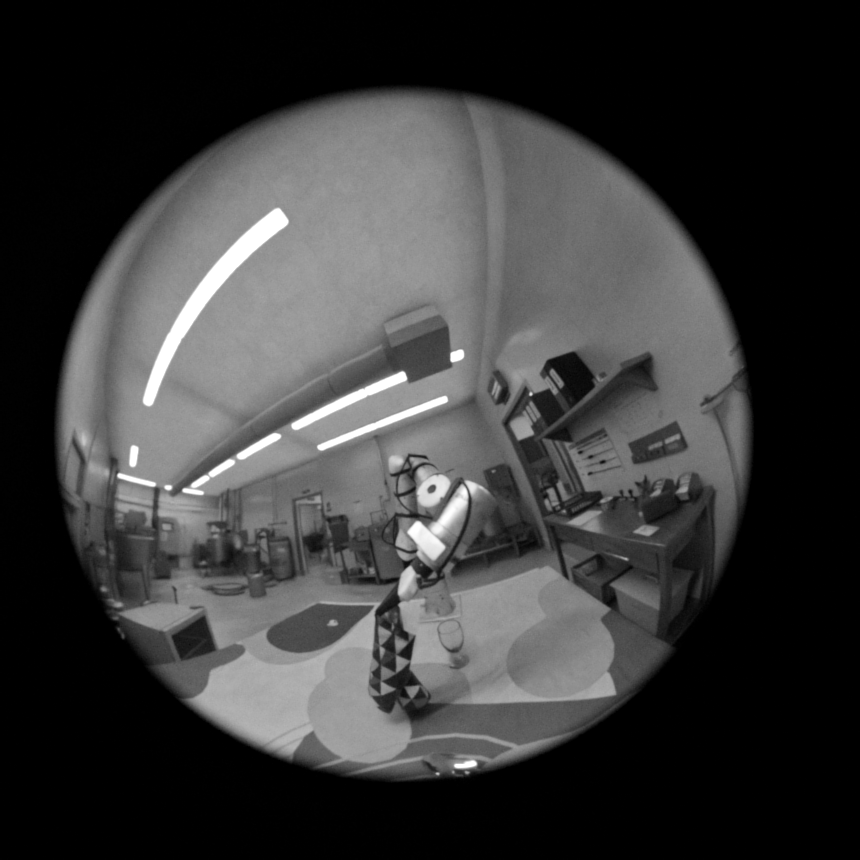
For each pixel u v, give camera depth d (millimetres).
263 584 2438
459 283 1457
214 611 1310
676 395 292
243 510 5194
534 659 211
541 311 1012
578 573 788
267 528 4485
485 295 1613
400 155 409
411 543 700
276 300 1172
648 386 411
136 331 552
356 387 1923
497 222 821
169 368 1105
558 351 1037
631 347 470
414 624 565
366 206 733
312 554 6911
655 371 378
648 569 234
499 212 728
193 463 2957
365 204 718
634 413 567
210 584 2387
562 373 868
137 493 2505
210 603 1511
